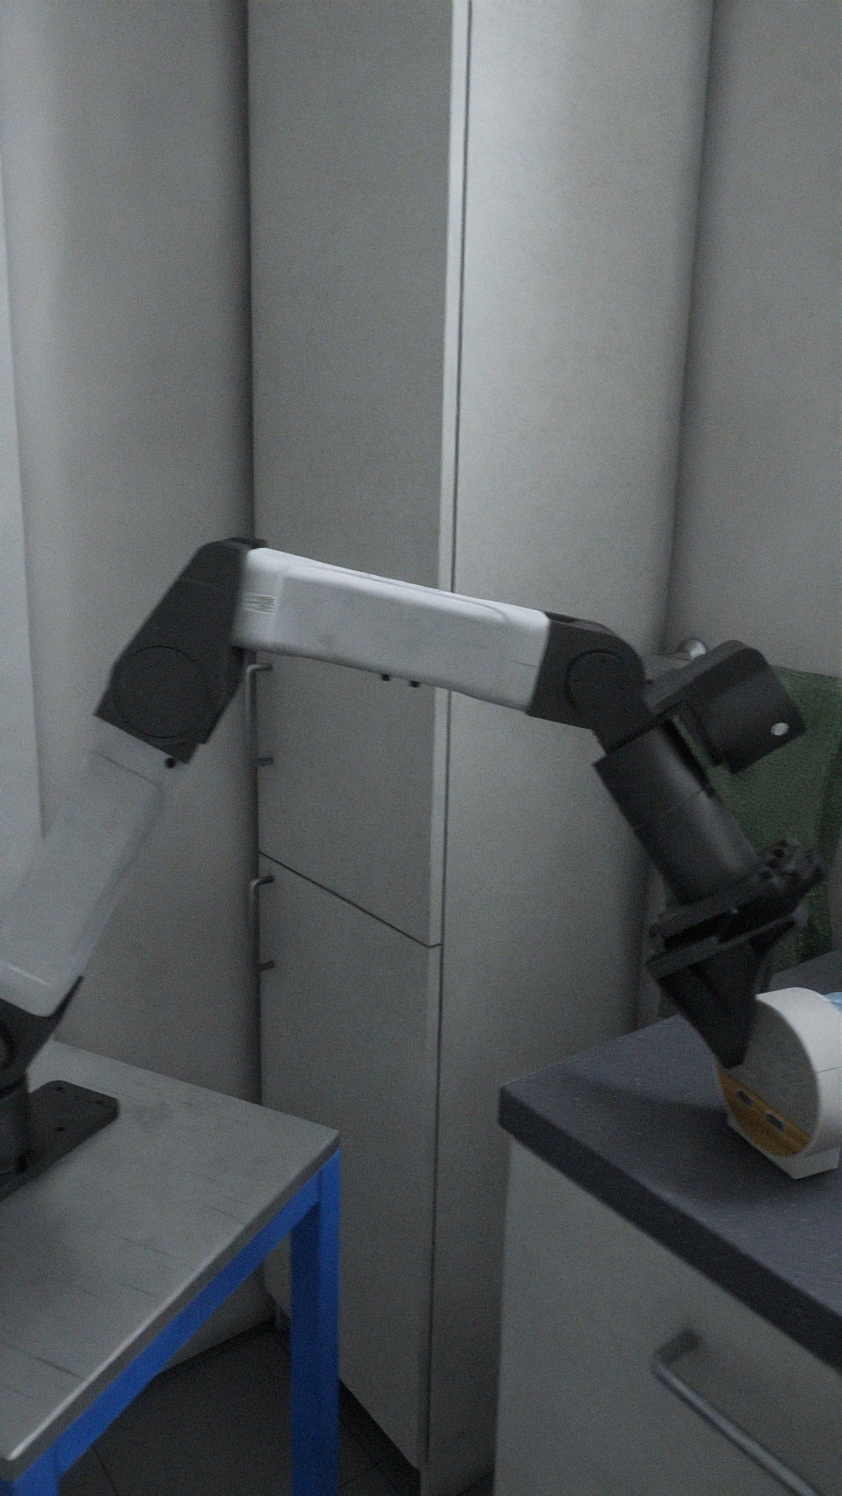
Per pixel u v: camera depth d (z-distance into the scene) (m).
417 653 0.635
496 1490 0.796
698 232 1.230
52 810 1.337
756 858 0.657
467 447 1.093
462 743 1.168
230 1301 1.664
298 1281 0.811
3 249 1.155
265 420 1.346
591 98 1.101
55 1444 0.555
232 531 1.410
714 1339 0.604
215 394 1.358
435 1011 1.227
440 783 1.163
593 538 1.227
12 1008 0.678
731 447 1.229
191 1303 0.652
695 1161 0.654
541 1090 0.728
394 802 1.220
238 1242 0.689
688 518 1.290
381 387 1.145
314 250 1.214
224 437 1.377
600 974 1.391
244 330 1.365
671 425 1.268
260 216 1.297
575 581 1.224
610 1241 0.663
